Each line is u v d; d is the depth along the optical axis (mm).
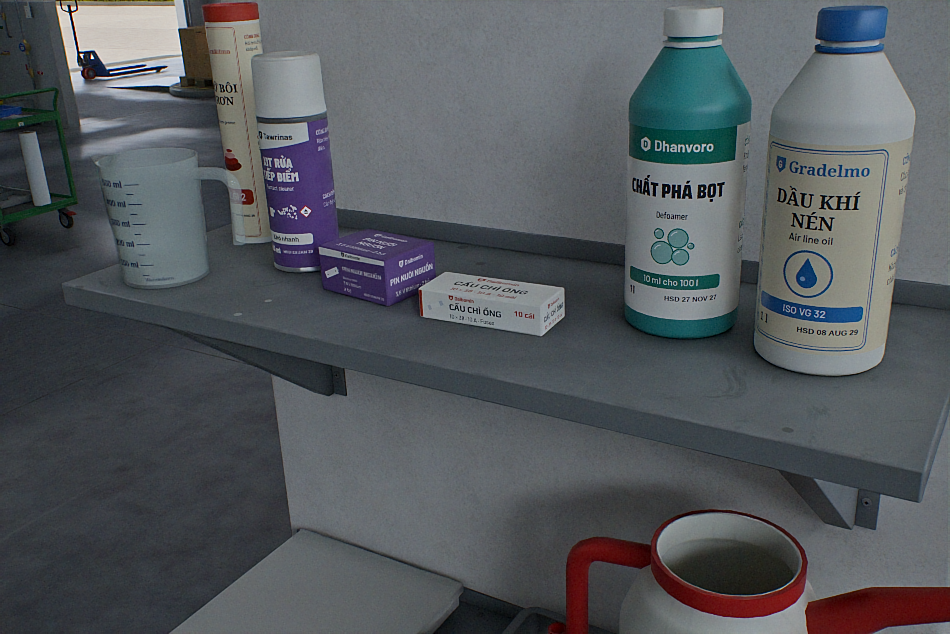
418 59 939
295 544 1228
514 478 1058
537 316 737
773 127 632
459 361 705
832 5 730
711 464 921
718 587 890
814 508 785
